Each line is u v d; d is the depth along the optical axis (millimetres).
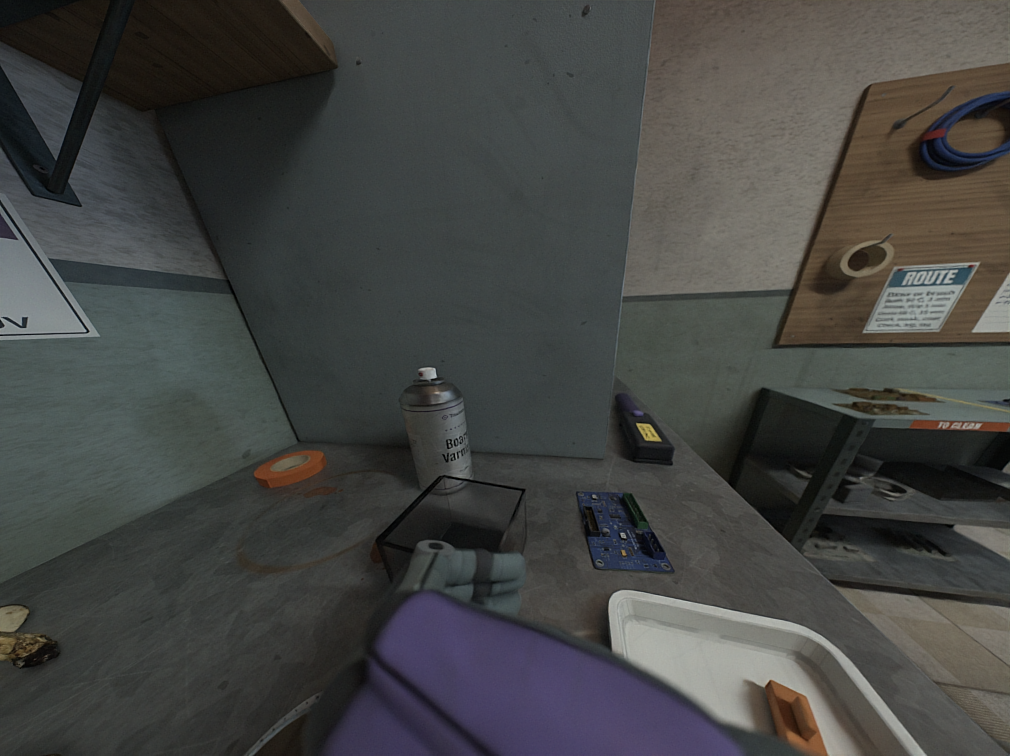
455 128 241
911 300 681
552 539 230
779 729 116
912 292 675
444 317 314
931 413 578
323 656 153
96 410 252
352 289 319
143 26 198
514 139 238
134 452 275
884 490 702
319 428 422
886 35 534
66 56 218
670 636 156
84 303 244
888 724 111
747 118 612
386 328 333
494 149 243
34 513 223
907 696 130
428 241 284
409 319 323
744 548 215
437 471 278
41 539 226
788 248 693
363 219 286
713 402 886
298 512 272
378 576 200
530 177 247
